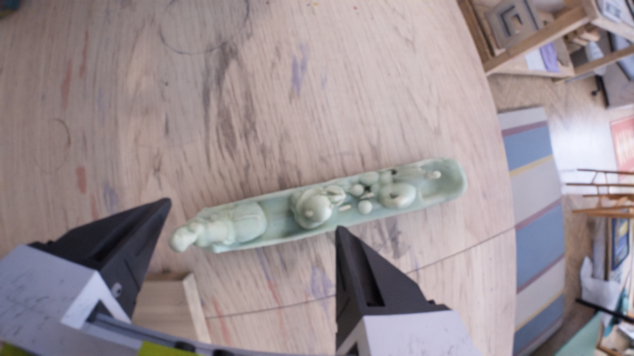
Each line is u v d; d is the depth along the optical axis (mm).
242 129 159
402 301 81
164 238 147
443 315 74
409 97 178
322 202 119
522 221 1204
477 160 186
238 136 158
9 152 124
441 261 177
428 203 154
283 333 156
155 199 147
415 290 88
